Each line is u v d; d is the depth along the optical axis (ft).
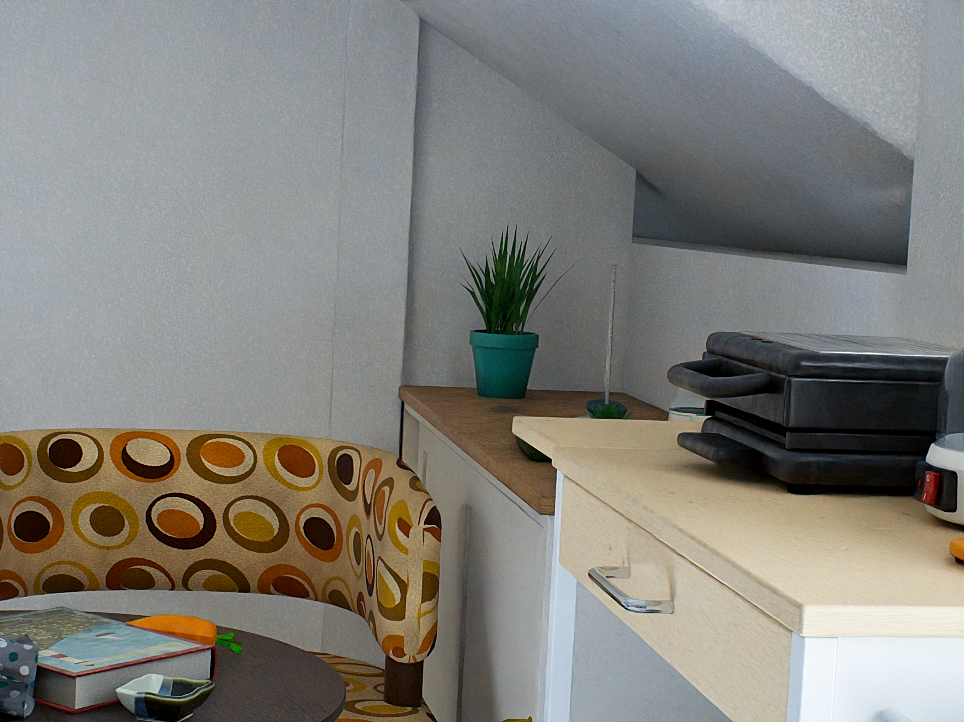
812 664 3.752
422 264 11.031
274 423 10.962
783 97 7.471
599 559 5.414
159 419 10.846
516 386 10.557
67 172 10.636
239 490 9.352
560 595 5.955
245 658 7.215
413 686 8.245
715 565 4.272
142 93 10.670
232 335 10.876
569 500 5.814
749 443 5.463
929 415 5.216
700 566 4.390
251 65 10.761
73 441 9.163
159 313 10.793
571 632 5.971
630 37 8.119
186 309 10.818
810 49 7.038
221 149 10.773
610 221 11.202
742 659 4.122
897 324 7.250
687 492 5.147
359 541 8.862
